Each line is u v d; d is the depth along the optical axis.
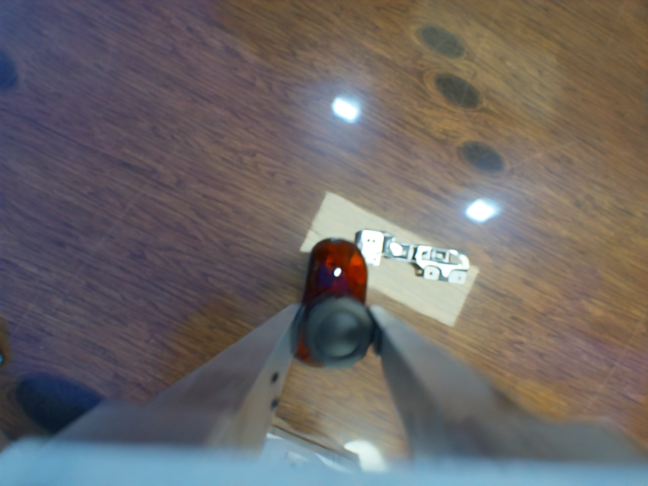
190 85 0.301
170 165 0.299
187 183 0.300
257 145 0.306
